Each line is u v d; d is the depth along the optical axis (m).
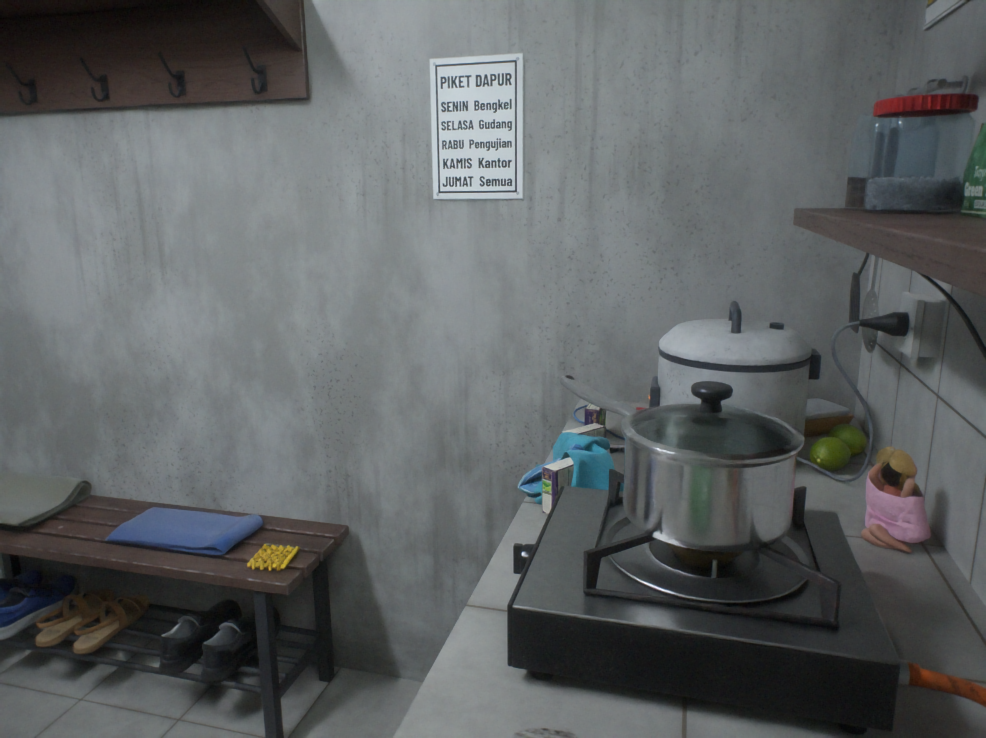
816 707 0.638
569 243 1.619
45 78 1.869
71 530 1.896
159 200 1.880
